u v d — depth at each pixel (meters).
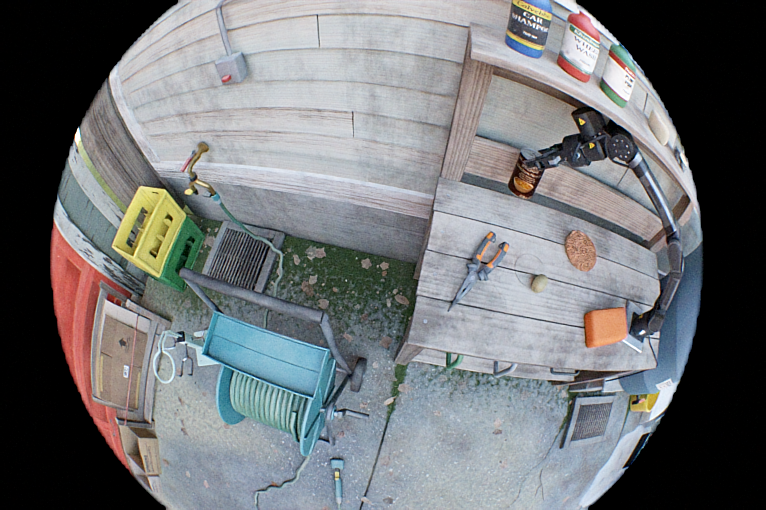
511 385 1.375
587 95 0.337
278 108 0.857
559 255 0.745
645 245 0.785
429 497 1.139
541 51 0.350
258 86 0.769
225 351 0.819
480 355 0.650
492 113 0.697
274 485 1.156
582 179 0.691
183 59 0.620
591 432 1.150
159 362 1.404
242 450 1.235
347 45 0.595
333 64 0.665
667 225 0.362
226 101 0.832
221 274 1.586
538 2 0.233
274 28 0.553
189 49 0.584
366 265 1.646
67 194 0.635
